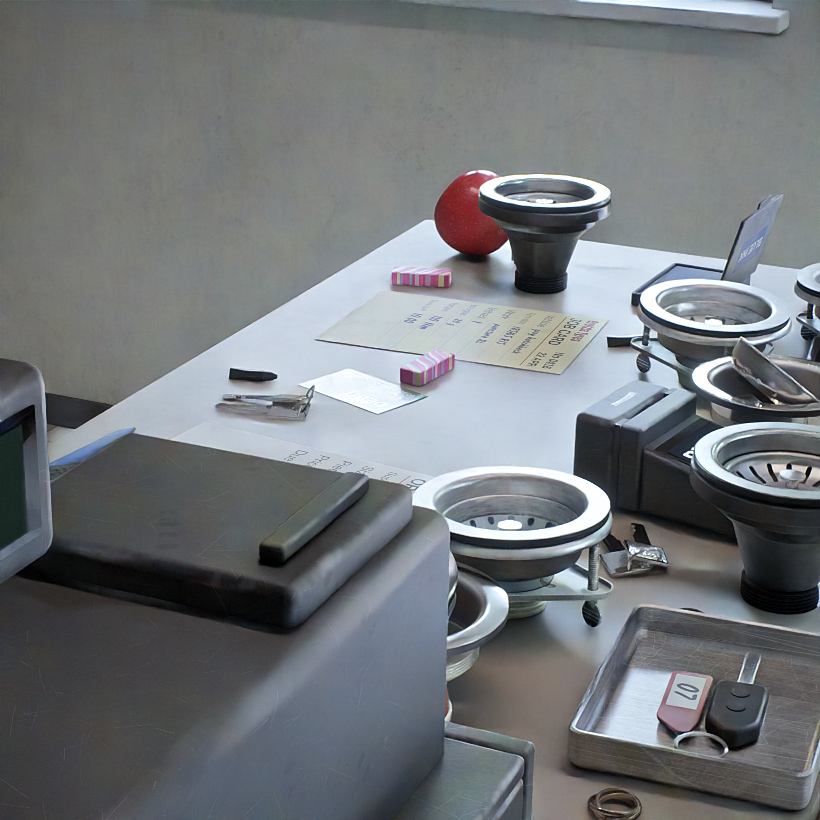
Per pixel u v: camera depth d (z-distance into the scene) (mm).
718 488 1044
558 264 1643
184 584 620
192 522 651
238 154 3508
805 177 3086
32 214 3746
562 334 1546
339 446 1310
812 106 3043
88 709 558
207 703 563
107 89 3578
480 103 3277
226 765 553
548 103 3226
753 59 3057
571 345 1521
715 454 1075
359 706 644
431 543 686
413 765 705
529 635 1052
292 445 1289
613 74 3162
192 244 3615
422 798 705
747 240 1590
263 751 576
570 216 1593
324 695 613
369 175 3411
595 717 959
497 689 994
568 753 923
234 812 563
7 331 3869
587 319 1585
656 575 1127
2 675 576
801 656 1020
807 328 1542
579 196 1671
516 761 732
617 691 986
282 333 1538
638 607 1040
